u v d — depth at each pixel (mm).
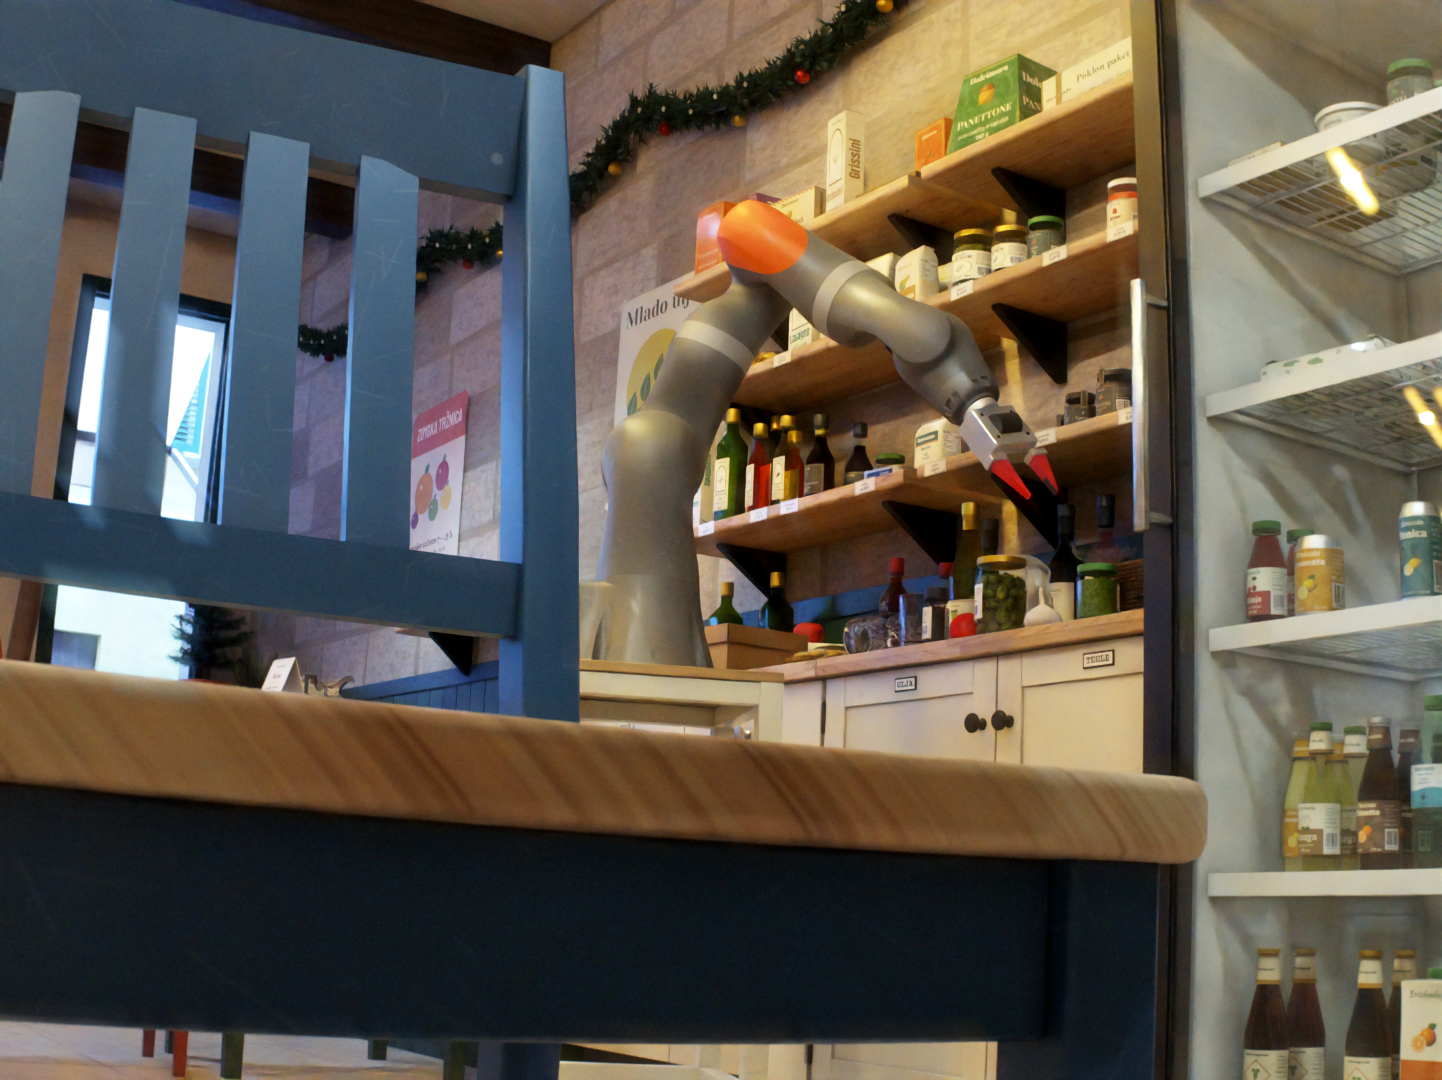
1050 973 486
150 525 779
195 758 358
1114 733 2584
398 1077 3782
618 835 432
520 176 937
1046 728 2706
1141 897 495
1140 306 2319
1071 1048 476
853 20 4056
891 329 2759
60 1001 361
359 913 396
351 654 6252
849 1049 2973
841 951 455
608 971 423
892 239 3803
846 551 3927
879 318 2780
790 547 4033
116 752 350
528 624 841
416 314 6226
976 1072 2698
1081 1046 477
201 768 358
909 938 466
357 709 378
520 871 417
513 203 940
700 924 437
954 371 2734
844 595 3893
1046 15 3619
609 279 5050
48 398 6899
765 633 3530
